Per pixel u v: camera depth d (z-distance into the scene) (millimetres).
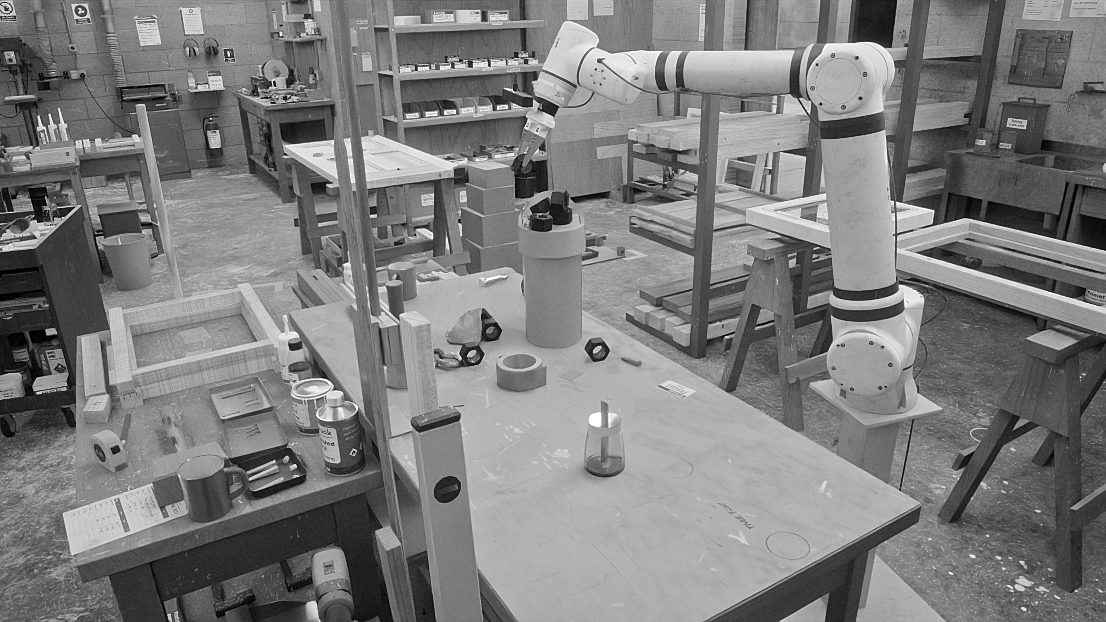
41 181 4620
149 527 1335
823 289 4238
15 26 7398
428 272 3086
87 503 1404
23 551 2444
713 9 3118
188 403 1768
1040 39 4060
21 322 2983
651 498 1278
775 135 3702
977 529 2458
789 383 2975
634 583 1089
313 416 1603
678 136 3471
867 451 1911
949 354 3694
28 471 2889
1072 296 3753
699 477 1331
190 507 1336
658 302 4010
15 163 4814
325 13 6566
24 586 2289
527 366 1720
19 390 3082
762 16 5982
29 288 2950
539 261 1773
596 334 1924
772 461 1372
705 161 3359
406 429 1496
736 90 1802
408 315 829
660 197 6849
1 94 7512
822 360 3062
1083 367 3525
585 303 4441
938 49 4107
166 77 8252
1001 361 3607
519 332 1946
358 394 1648
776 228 2942
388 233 5932
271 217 6492
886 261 1594
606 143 6732
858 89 1472
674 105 6603
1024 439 2957
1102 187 3351
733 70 1768
